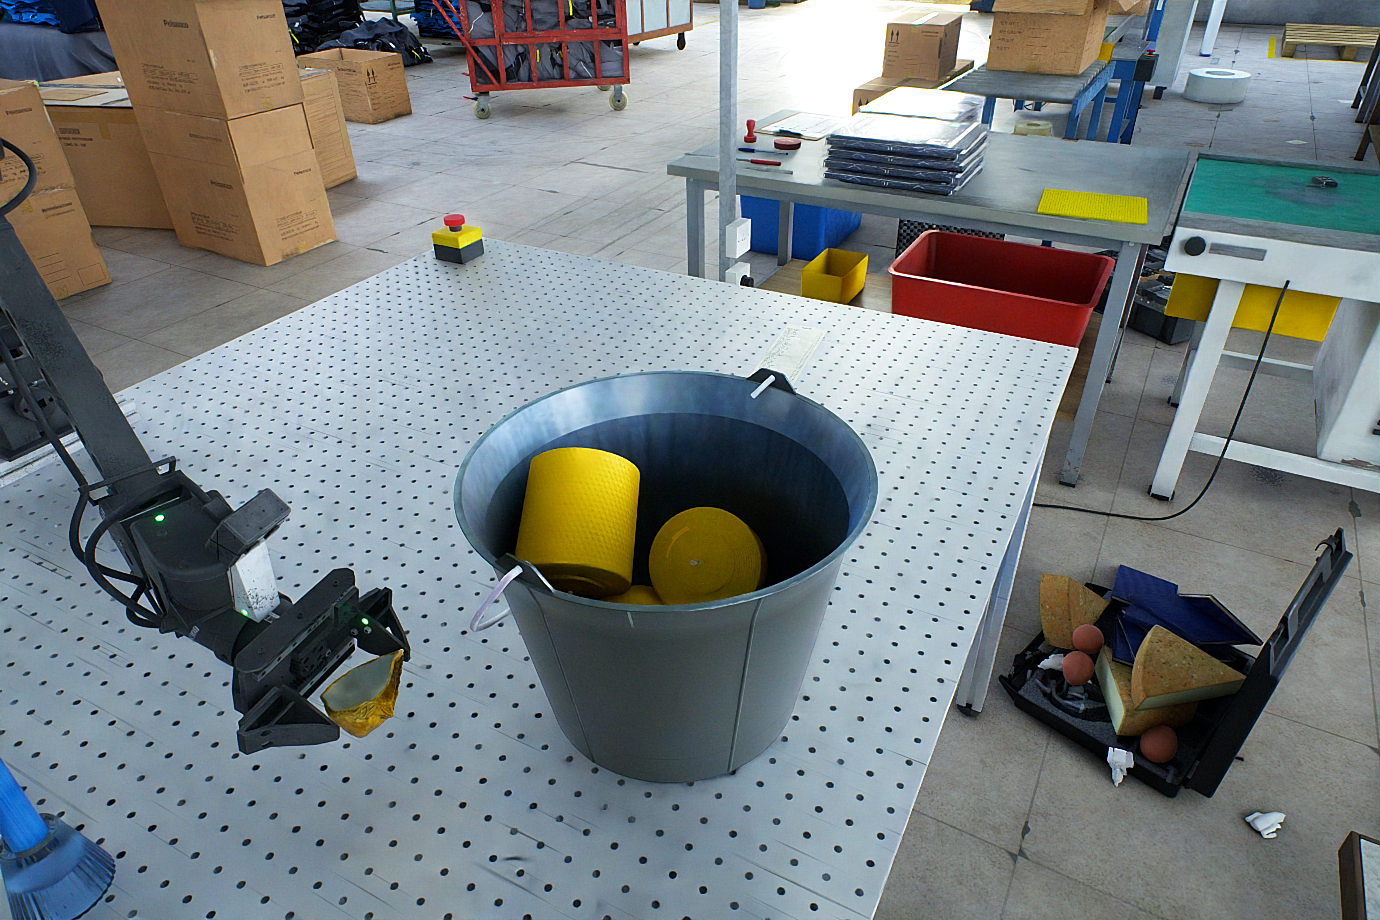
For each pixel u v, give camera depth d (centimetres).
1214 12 787.8
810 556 78.4
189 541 62.6
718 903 63.7
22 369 107.9
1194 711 169.3
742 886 64.8
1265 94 667.6
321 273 384.9
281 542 99.3
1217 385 291.8
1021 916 144.0
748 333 143.6
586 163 530.3
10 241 72.0
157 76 364.3
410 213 453.5
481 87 617.1
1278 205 211.0
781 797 71.0
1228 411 277.7
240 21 352.8
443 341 142.3
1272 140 554.4
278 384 130.9
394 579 93.8
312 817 70.0
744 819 69.4
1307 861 151.6
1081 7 365.2
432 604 90.4
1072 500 239.2
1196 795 162.5
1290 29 844.7
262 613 65.7
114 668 83.6
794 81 736.0
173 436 118.6
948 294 251.6
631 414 82.1
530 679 81.8
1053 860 152.0
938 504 103.9
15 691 81.4
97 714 79.0
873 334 142.7
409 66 813.8
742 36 948.2
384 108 626.5
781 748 75.0
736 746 70.4
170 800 71.5
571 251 404.6
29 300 71.4
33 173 77.4
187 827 69.4
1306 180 227.6
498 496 72.7
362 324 148.1
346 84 613.7
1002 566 158.2
